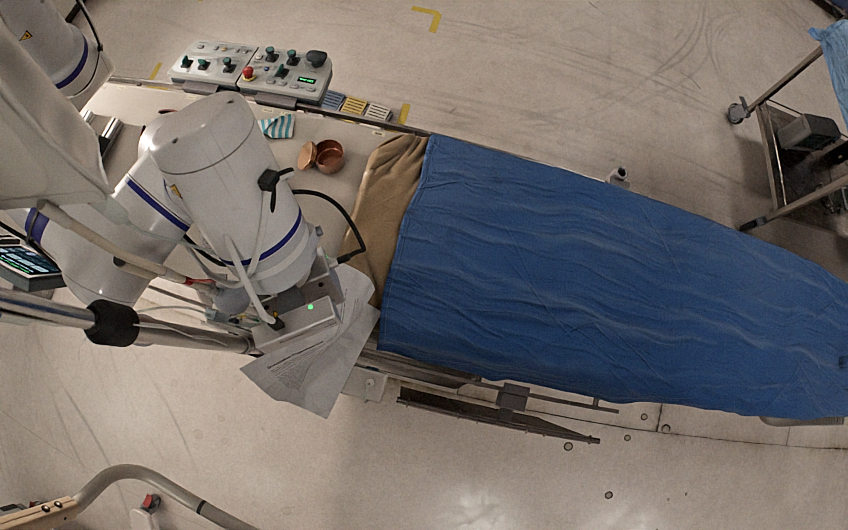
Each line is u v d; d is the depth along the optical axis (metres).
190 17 2.043
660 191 1.947
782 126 1.826
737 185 2.000
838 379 0.879
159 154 0.307
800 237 1.964
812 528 1.558
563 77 2.064
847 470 1.645
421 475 1.587
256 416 1.598
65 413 1.508
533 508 1.575
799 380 0.870
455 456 1.613
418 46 2.050
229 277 0.931
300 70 1.068
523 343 0.853
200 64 1.051
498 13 2.143
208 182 0.327
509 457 1.623
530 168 0.949
